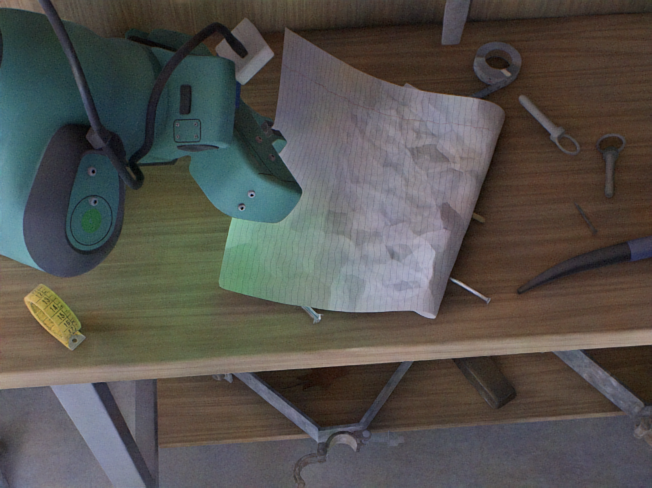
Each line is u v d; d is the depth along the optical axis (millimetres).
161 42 746
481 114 918
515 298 895
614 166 941
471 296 896
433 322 884
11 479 1711
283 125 819
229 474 1719
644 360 1597
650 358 1599
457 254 888
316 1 994
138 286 896
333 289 887
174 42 761
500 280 903
